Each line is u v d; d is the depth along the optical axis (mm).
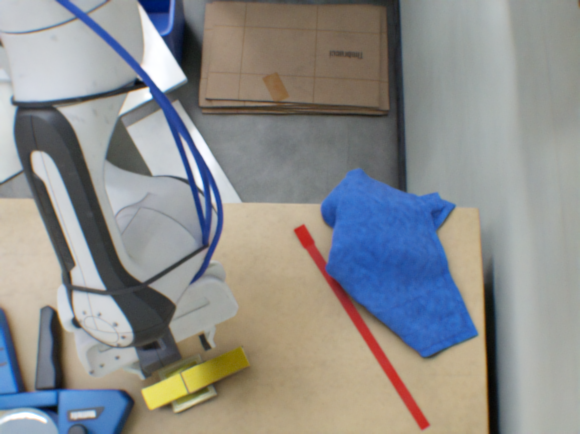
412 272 950
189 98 2024
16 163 1053
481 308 960
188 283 663
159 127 1986
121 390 902
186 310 825
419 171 1693
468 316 953
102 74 513
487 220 1096
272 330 953
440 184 1451
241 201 1940
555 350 794
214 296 824
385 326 954
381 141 1987
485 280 1099
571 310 752
